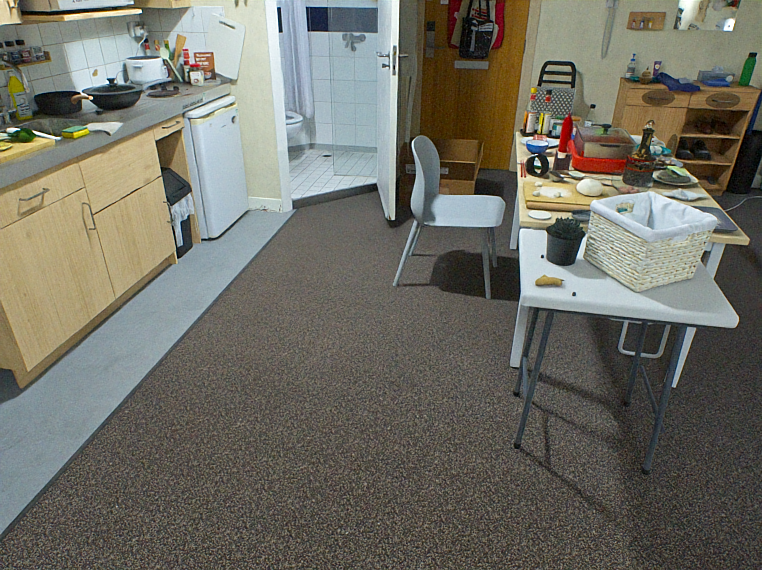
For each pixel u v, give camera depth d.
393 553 1.692
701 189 2.410
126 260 2.860
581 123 4.697
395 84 3.362
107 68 3.392
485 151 4.979
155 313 2.885
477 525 1.779
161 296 3.037
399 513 1.818
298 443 2.088
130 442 2.089
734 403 2.293
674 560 1.675
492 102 4.764
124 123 2.702
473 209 3.002
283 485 1.916
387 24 3.387
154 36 3.680
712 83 4.098
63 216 2.399
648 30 4.272
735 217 4.066
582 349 2.621
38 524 1.776
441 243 3.652
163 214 3.147
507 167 5.008
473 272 3.297
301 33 4.489
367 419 2.202
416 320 2.836
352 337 2.700
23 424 2.170
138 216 2.921
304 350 2.605
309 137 5.299
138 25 3.594
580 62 4.475
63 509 1.826
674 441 2.104
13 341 2.226
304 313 2.890
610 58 4.417
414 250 3.558
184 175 3.412
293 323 2.807
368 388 2.367
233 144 3.737
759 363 2.531
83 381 2.401
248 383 2.393
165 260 3.332
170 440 2.099
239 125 3.867
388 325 2.794
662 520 1.798
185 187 3.364
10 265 2.154
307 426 2.167
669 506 1.846
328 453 2.045
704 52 4.266
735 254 3.524
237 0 3.466
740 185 4.467
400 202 4.230
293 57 4.631
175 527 1.769
